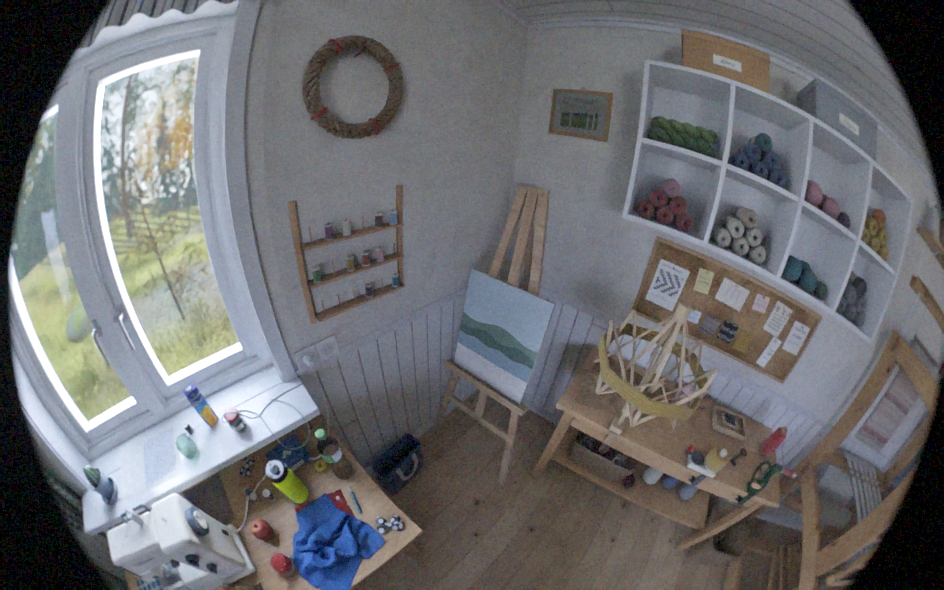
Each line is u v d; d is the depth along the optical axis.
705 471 0.644
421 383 1.427
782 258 0.514
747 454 0.667
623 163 1.004
